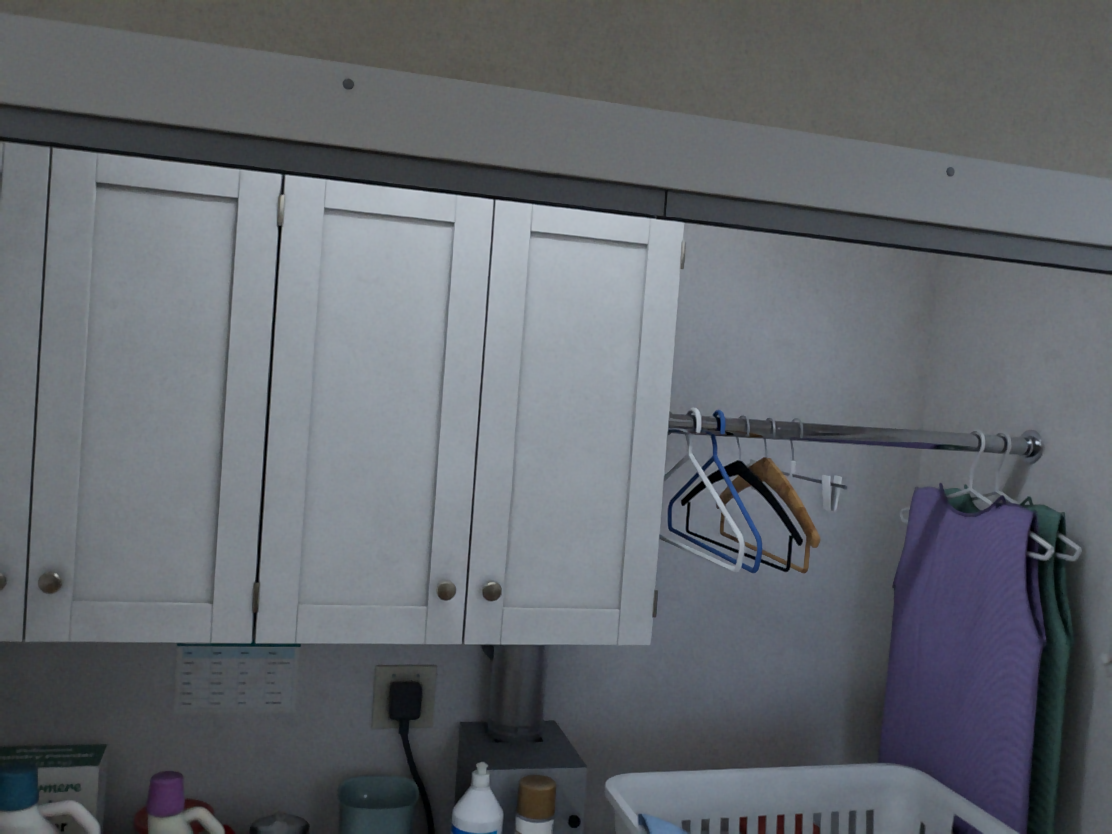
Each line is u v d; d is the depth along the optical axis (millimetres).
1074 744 1686
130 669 1773
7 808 1426
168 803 1485
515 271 1524
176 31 888
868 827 2176
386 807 1829
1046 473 1791
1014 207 1034
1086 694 1668
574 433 1569
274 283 1441
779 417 2068
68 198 1361
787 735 2113
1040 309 1832
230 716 1821
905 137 1078
